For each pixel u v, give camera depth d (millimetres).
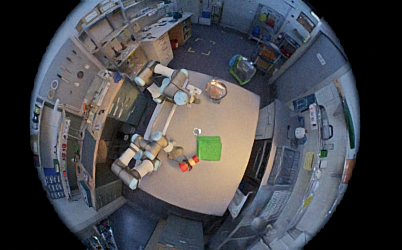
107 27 492
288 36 1331
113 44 830
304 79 708
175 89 442
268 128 868
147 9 770
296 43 1266
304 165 503
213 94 895
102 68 890
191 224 1046
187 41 2207
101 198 665
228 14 1966
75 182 472
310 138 531
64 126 361
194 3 1585
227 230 566
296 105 826
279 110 773
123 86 951
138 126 1659
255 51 2178
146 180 721
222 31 2417
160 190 702
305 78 681
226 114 853
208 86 907
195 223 1093
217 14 2037
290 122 742
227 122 837
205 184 719
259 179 717
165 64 1773
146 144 477
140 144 470
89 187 540
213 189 707
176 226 912
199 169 751
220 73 1904
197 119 845
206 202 675
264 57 1414
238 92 905
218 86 914
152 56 1429
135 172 387
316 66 378
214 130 823
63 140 339
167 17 1333
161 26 1174
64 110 390
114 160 1382
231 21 2258
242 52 2119
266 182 619
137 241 860
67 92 388
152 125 815
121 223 1039
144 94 1799
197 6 1712
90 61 589
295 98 913
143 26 1131
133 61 1418
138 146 467
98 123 754
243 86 1836
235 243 499
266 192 595
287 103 1110
